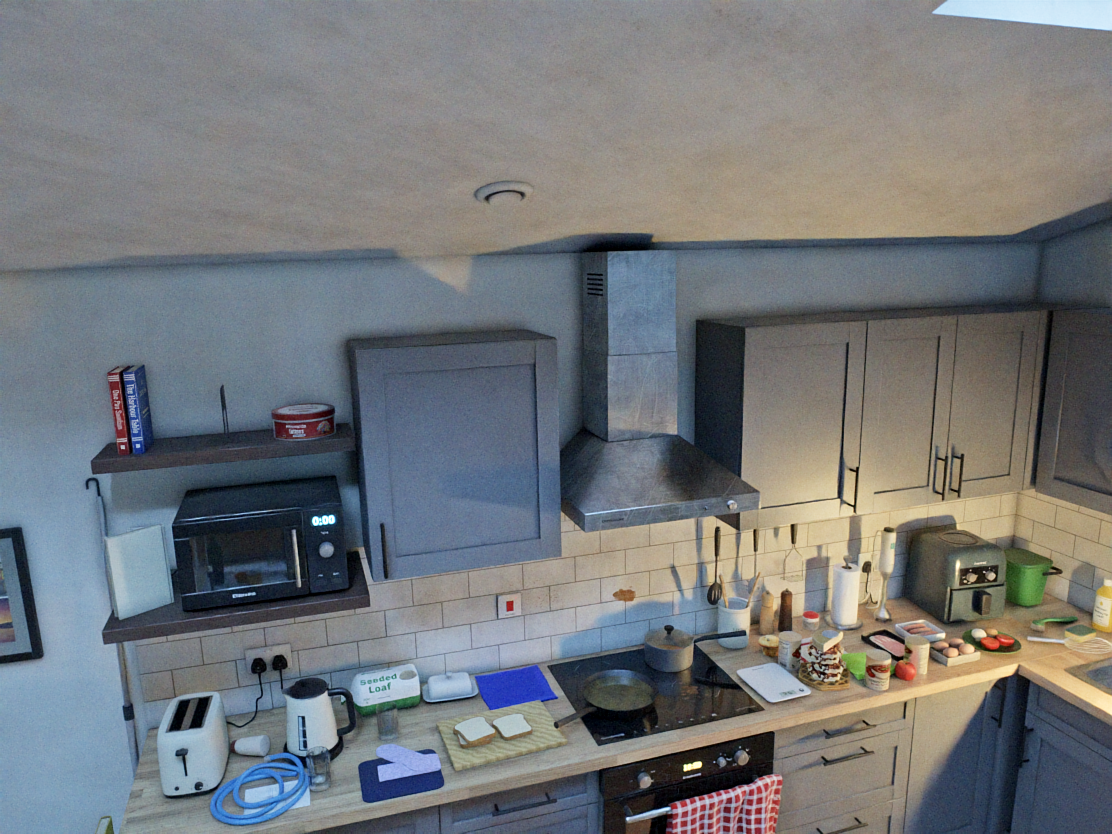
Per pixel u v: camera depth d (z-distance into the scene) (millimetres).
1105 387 2744
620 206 2268
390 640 2773
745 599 3069
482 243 2483
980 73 1639
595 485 2455
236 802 2213
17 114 1387
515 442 2432
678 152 1909
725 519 2805
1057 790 2773
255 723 2612
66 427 2356
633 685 2759
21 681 2454
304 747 2373
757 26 1371
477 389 2366
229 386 2468
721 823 2493
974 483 2990
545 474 2473
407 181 1910
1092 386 2790
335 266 2492
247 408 2497
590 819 2469
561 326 2745
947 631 3094
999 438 2994
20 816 2530
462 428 2375
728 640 3017
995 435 2985
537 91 1526
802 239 2846
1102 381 2752
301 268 2463
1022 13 1440
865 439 2802
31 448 2339
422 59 1365
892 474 2877
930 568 3206
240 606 2262
